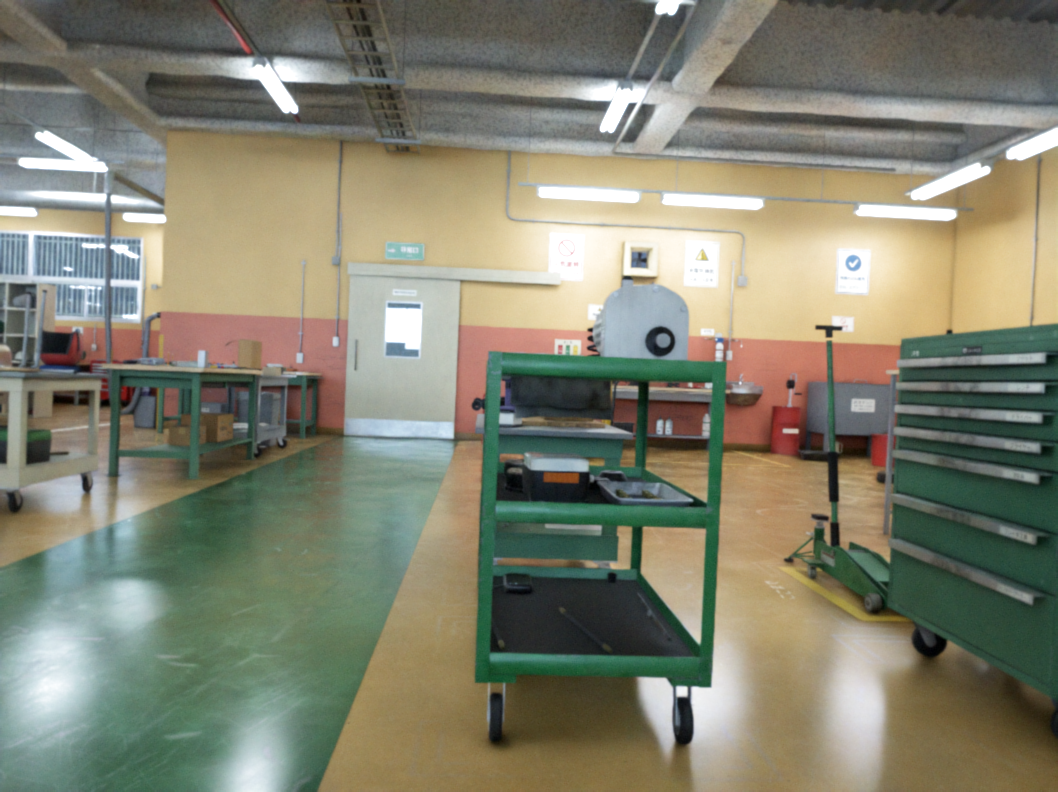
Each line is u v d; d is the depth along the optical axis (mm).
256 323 10100
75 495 4720
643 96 7728
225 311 10078
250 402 6986
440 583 3050
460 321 10245
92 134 11598
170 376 5610
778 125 10086
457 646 2339
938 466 2249
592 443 2919
